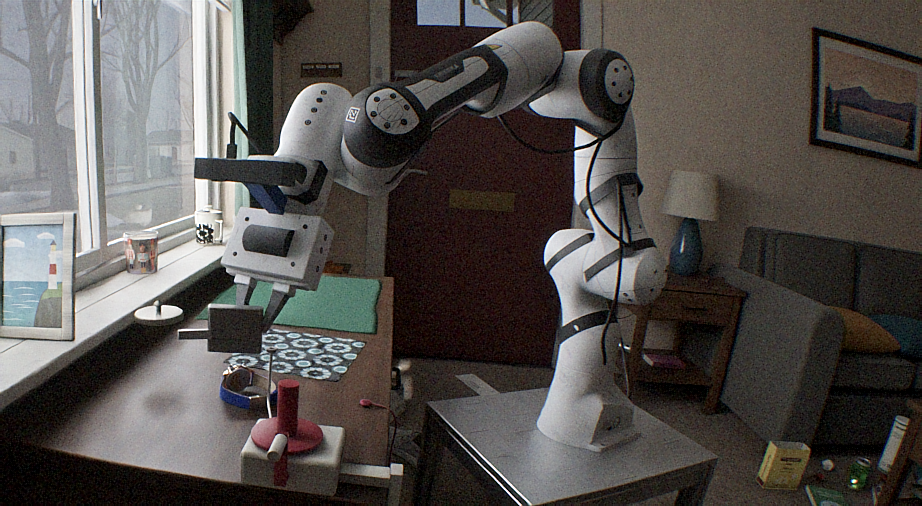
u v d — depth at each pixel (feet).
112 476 2.280
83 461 2.220
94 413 2.593
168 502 2.229
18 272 2.819
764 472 4.593
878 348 4.283
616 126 2.396
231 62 6.304
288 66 8.401
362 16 7.835
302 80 8.402
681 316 6.186
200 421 2.516
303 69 8.304
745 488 4.643
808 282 5.624
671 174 6.575
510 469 2.791
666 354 7.398
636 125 6.991
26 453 2.313
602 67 2.142
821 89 5.625
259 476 1.975
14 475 2.469
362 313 4.106
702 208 6.133
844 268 5.392
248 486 2.014
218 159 2.042
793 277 5.720
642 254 2.468
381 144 1.991
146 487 2.241
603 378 2.855
